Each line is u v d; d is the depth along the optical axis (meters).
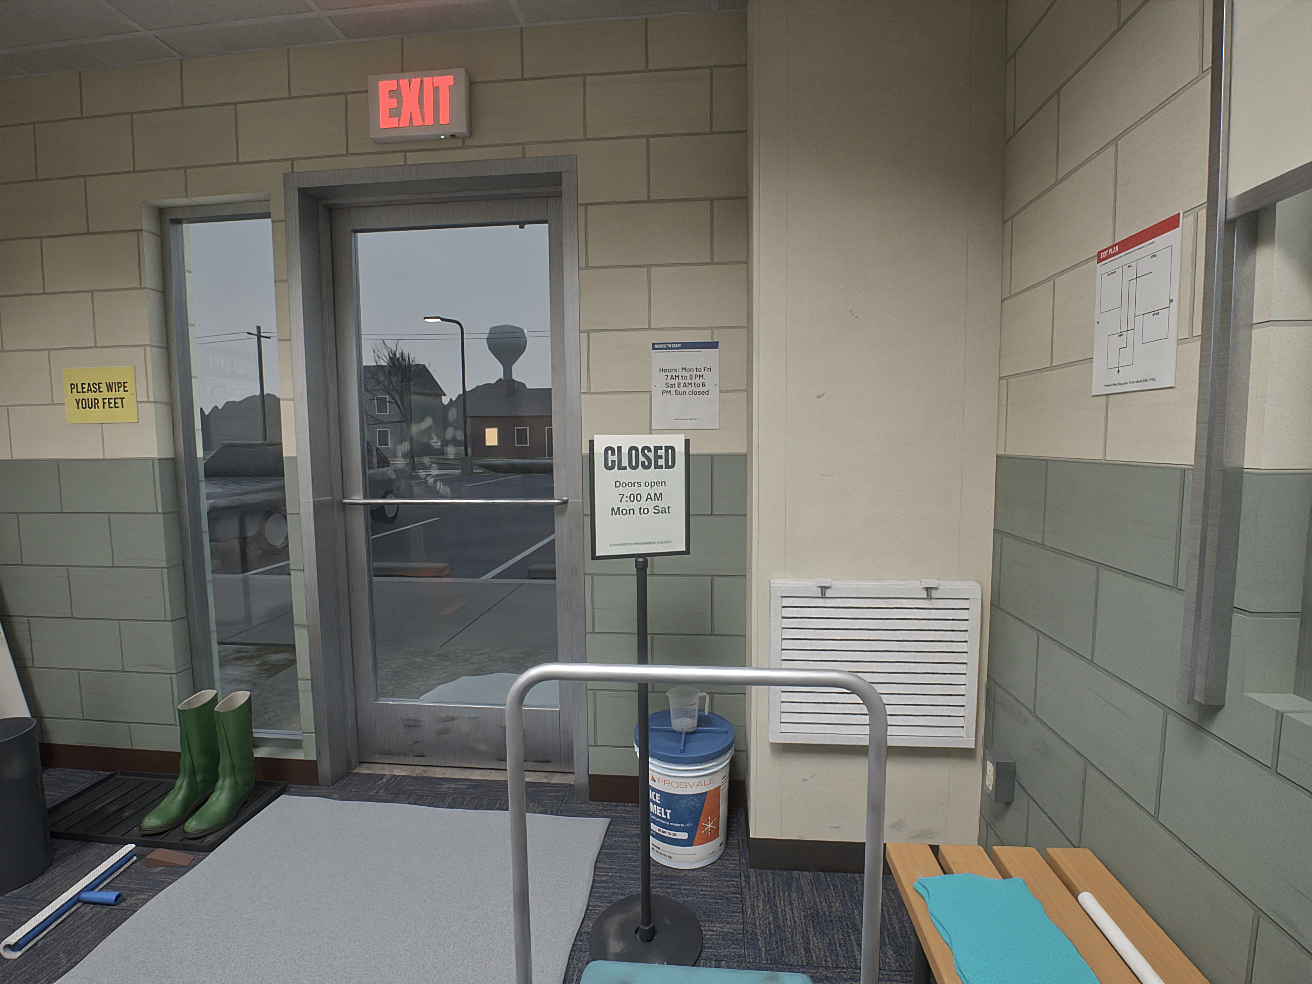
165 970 1.396
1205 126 0.898
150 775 2.228
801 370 1.633
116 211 2.087
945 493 1.627
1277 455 0.809
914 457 1.626
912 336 1.600
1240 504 0.845
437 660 3.483
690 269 1.929
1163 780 0.992
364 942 1.495
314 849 1.844
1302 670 0.819
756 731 1.730
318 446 2.142
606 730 2.086
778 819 1.746
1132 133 1.062
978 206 1.557
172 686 2.226
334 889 1.676
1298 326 0.793
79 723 2.279
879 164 1.570
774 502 1.670
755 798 1.747
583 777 2.108
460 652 3.614
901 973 1.401
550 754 2.278
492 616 4.394
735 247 1.911
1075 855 1.155
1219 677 0.868
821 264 1.605
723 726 1.894
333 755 2.215
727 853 1.834
